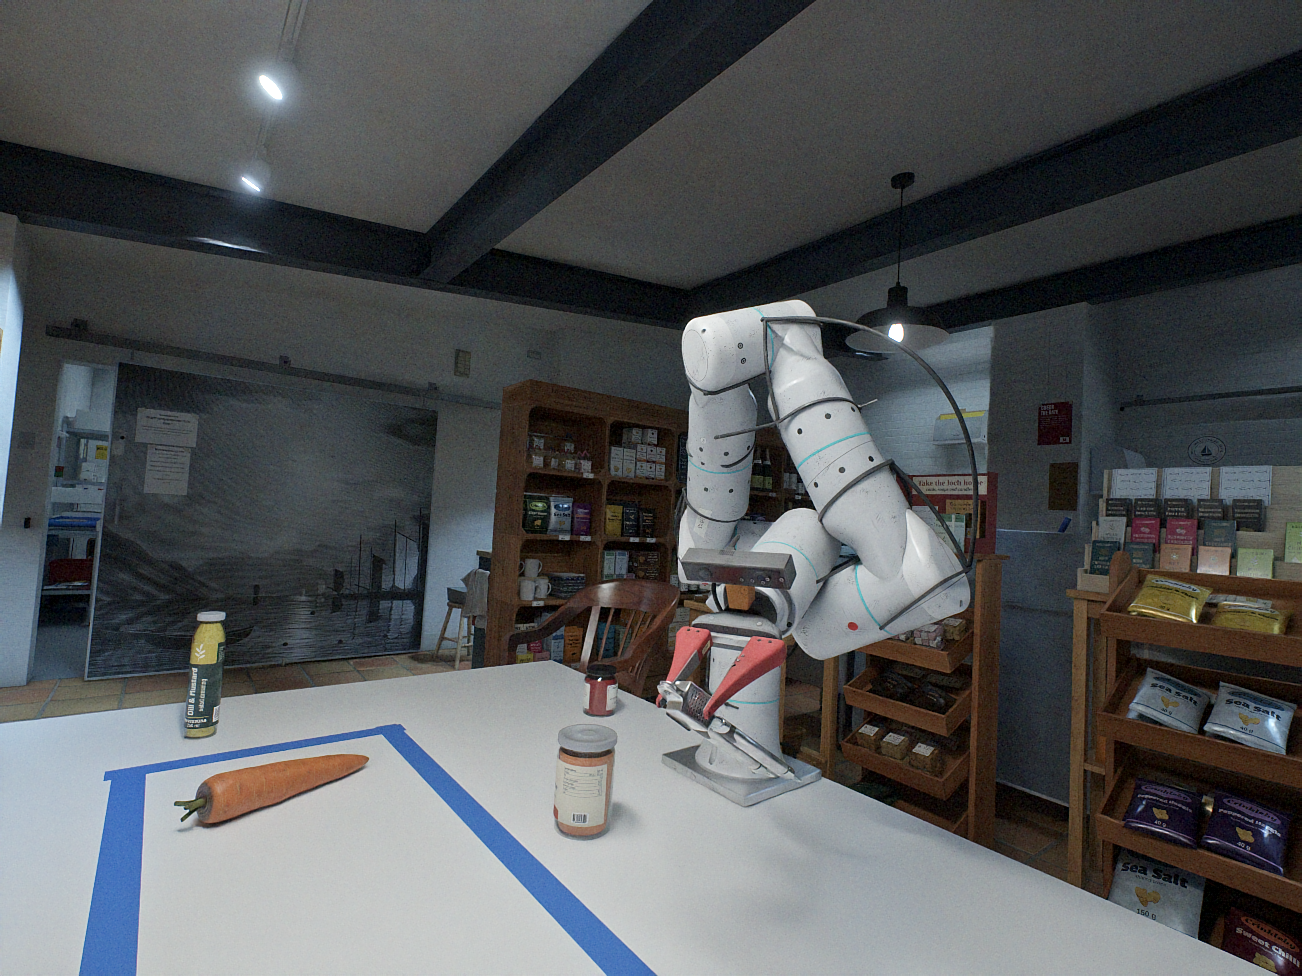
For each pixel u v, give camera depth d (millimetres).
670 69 1695
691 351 851
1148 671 1739
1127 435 4554
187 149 2470
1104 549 2115
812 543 777
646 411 3671
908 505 757
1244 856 1468
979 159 2731
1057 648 2435
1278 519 1900
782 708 2383
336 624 4459
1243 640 1487
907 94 2242
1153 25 1932
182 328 3982
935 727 2054
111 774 938
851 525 746
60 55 1926
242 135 2381
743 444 928
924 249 3127
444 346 5021
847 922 686
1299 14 1909
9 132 2327
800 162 2707
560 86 2136
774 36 1924
